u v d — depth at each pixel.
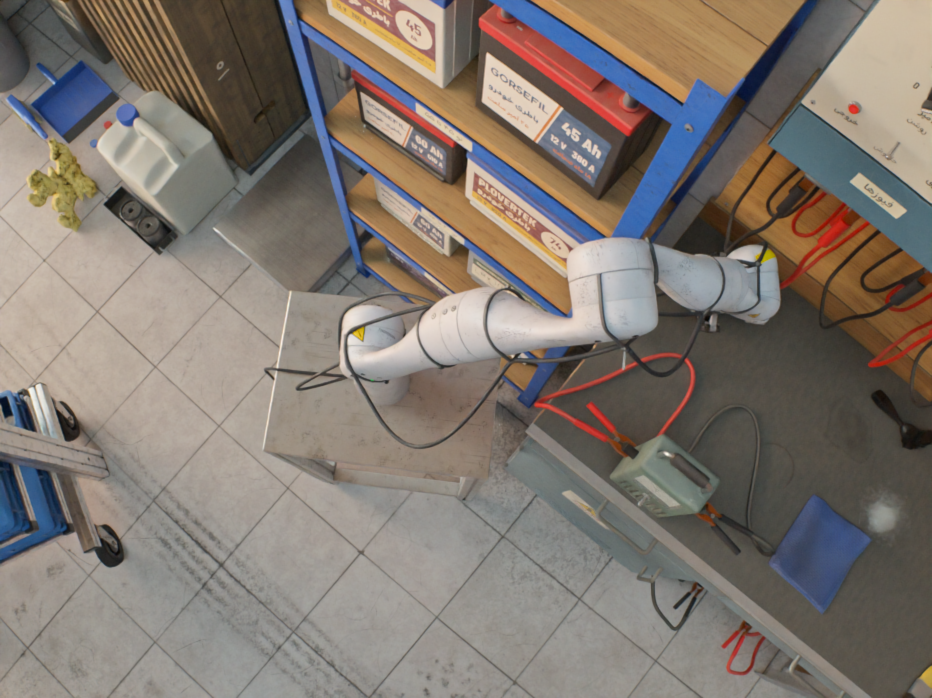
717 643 1.981
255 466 2.097
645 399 1.288
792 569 1.203
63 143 2.359
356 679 1.954
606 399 1.287
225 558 2.032
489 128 1.037
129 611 1.990
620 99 0.825
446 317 0.906
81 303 2.216
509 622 1.996
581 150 0.935
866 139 0.727
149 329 2.197
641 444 1.174
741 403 1.287
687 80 0.672
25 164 2.340
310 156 2.255
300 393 1.355
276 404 1.349
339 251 2.176
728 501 1.244
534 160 1.025
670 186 0.802
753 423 1.278
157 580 2.013
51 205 2.301
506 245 1.379
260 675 1.953
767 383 1.297
